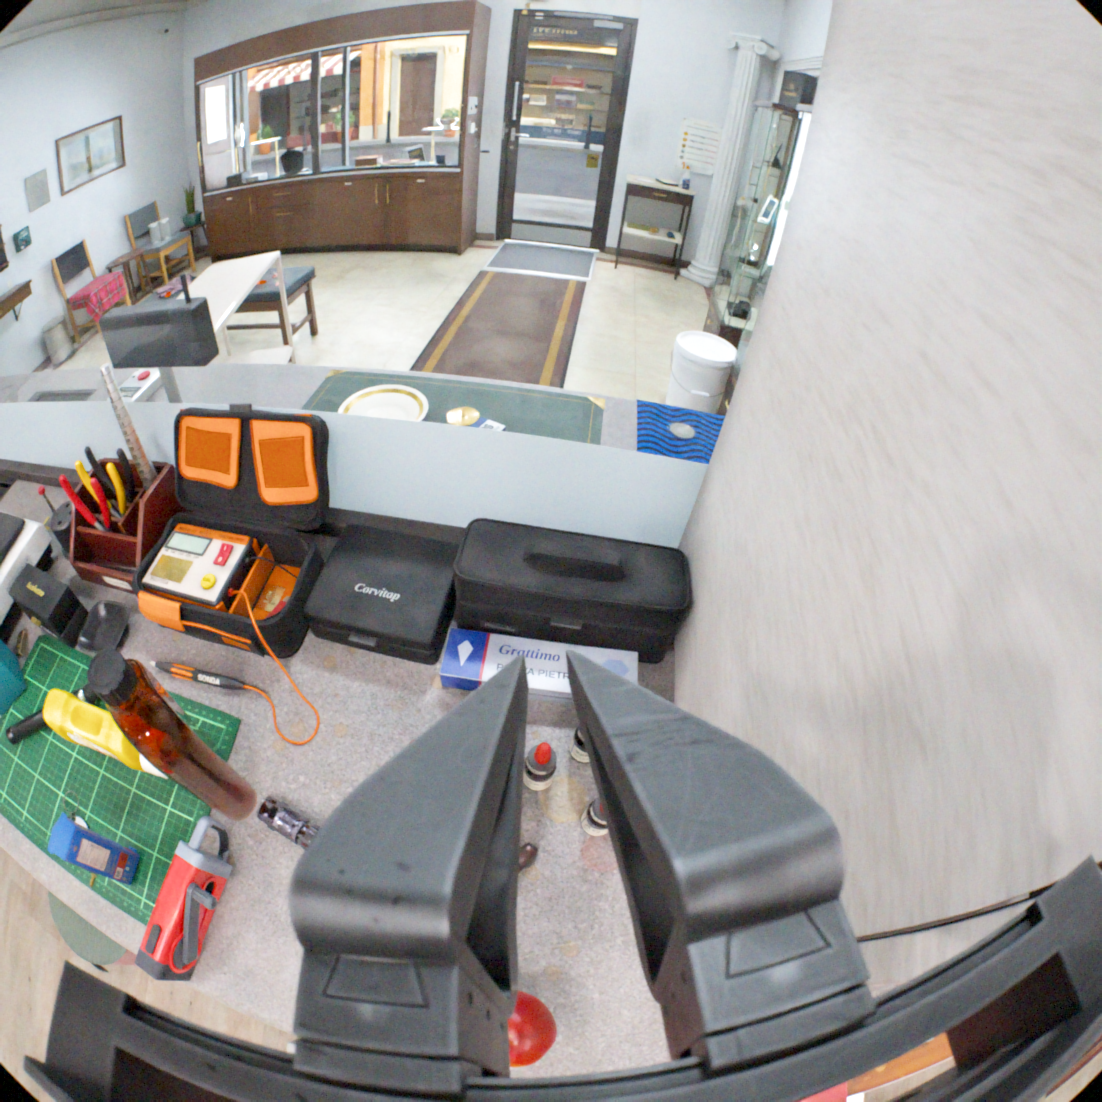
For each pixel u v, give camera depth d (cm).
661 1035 28.7
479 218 415.8
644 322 332.7
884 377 18.7
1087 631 7.5
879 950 11.3
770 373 33.4
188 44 240.4
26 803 30.1
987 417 12.1
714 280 399.7
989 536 11.9
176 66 251.5
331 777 41.5
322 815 39.1
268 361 174.1
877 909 12.4
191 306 49.8
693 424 80.8
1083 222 6.3
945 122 11.2
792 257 29.5
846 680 19.2
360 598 48.9
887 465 18.3
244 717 43.7
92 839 25.4
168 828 34.5
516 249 415.8
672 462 49.0
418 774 7.1
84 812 32.4
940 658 13.5
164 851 32.9
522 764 10.6
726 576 38.3
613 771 7.9
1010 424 11.0
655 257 425.8
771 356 33.4
